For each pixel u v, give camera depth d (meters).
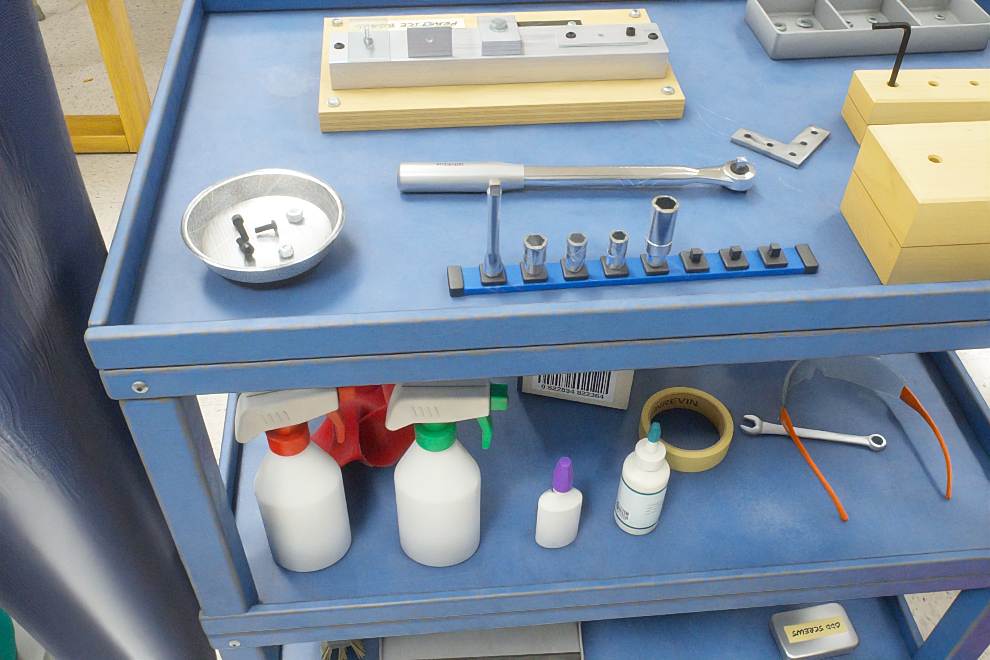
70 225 0.704
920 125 0.657
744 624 1.186
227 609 0.799
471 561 0.881
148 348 0.573
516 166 0.708
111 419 0.805
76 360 0.748
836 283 0.653
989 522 0.920
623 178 0.710
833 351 0.635
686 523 0.914
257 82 0.827
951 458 0.974
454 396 0.735
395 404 0.741
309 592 0.855
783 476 0.955
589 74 0.795
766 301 0.597
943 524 0.917
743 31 0.907
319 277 0.649
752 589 0.856
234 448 0.944
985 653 1.376
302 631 0.834
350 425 0.940
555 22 0.870
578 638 1.162
